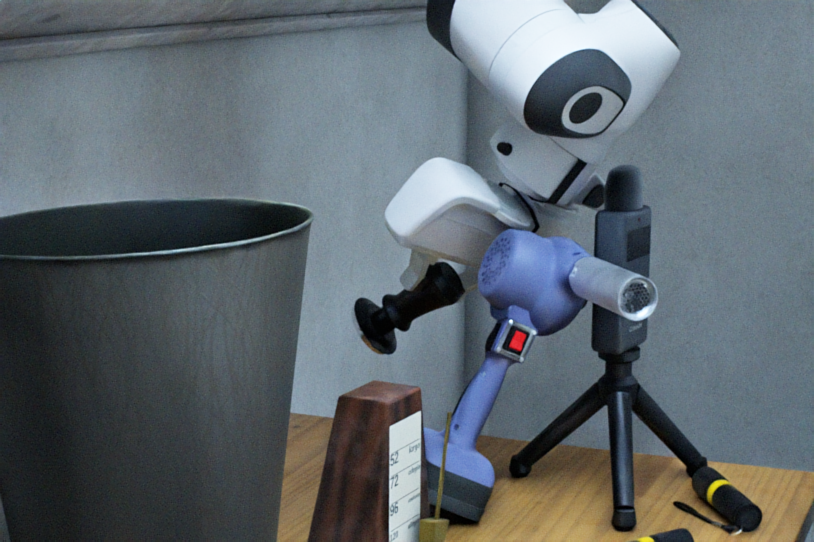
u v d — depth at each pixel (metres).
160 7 1.334
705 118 2.104
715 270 2.136
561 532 1.352
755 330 2.129
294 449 1.580
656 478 1.495
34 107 1.270
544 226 1.459
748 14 2.057
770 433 2.146
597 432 2.239
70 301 0.959
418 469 0.993
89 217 1.154
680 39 2.097
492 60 1.295
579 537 1.340
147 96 1.433
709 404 2.171
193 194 1.527
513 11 1.290
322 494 0.970
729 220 2.116
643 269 1.418
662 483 1.480
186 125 1.504
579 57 1.266
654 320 2.180
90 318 0.964
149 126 1.441
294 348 1.093
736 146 2.095
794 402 2.126
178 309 0.983
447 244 1.406
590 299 1.310
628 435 1.393
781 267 2.101
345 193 1.861
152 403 0.990
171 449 1.004
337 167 1.834
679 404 2.187
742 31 2.064
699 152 2.115
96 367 0.973
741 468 1.523
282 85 1.686
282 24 1.613
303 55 1.727
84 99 1.338
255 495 1.062
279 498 1.105
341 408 0.963
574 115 1.291
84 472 0.994
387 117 1.960
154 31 1.382
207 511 1.029
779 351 2.122
